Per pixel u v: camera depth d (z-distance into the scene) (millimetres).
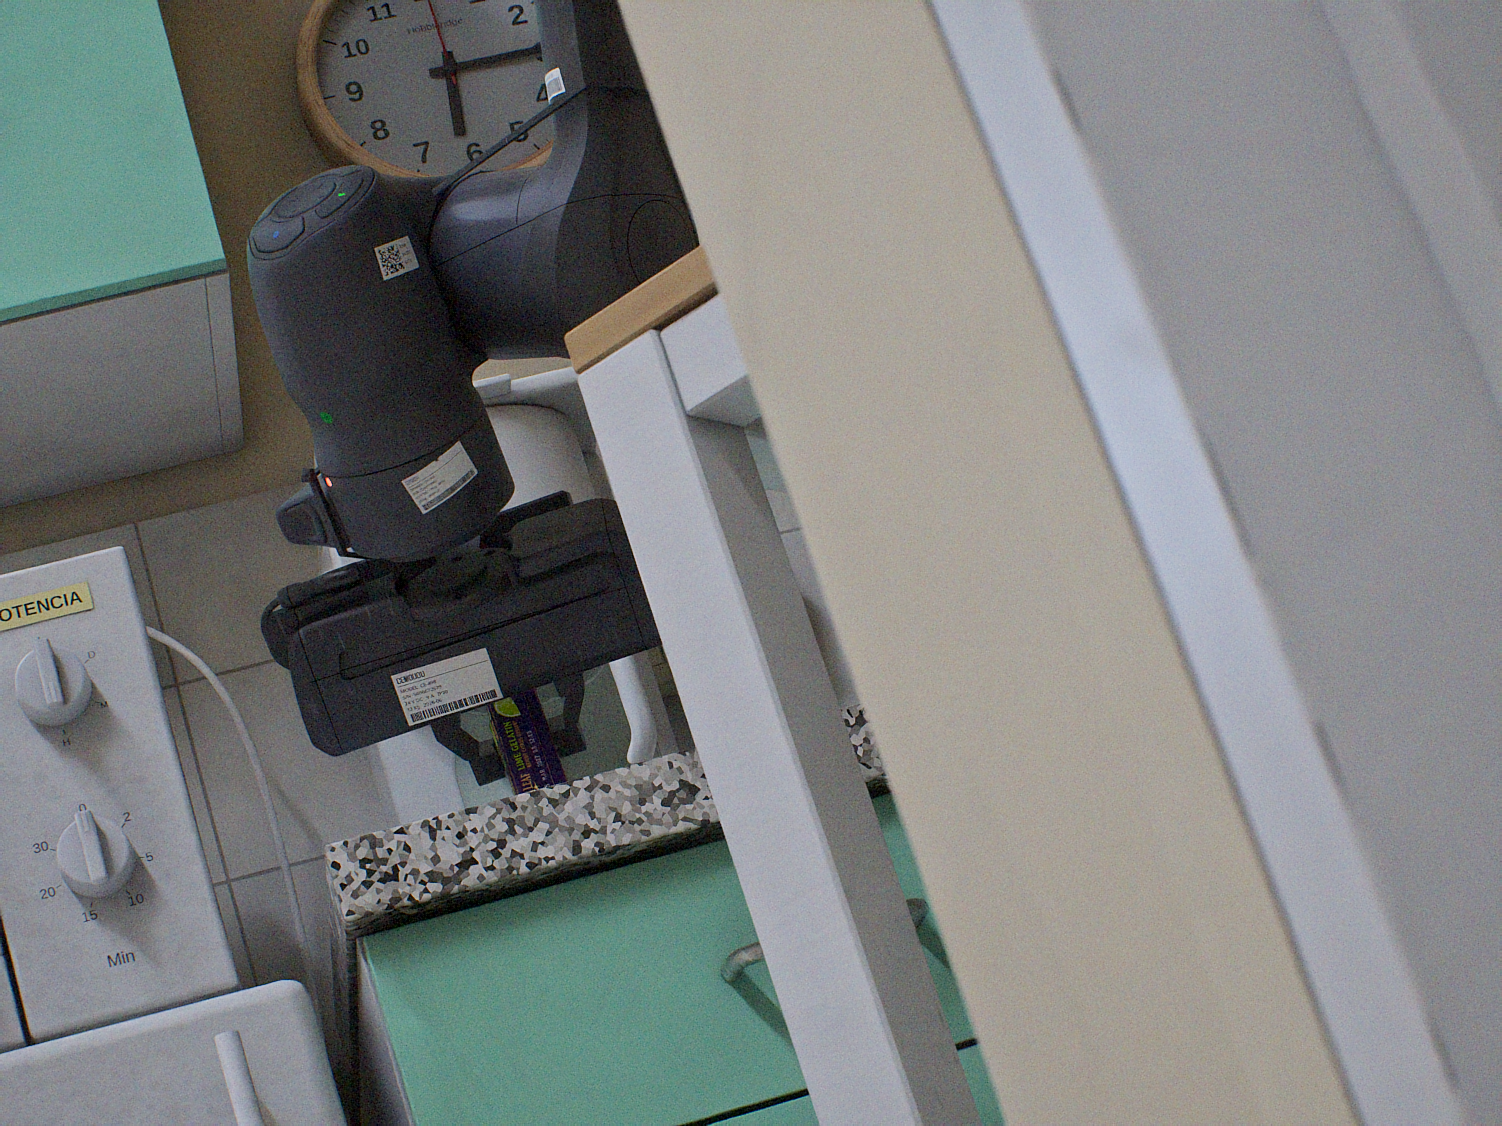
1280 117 227
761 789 886
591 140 1328
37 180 1778
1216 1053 244
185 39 2174
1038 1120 302
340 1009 1616
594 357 942
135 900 1428
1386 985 205
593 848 1375
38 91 1802
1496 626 212
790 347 323
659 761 1396
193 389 1931
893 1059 849
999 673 278
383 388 1328
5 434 1900
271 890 1924
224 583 2002
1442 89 217
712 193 340
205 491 2037
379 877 1355
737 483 926
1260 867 224
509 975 1366
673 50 342
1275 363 218
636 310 933
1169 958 250
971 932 310
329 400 1332
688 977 1377
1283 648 210
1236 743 223
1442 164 218
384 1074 1446
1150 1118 266
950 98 250
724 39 318
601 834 1378
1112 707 249
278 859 1933
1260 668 214
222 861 1927
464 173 1367
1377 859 204
